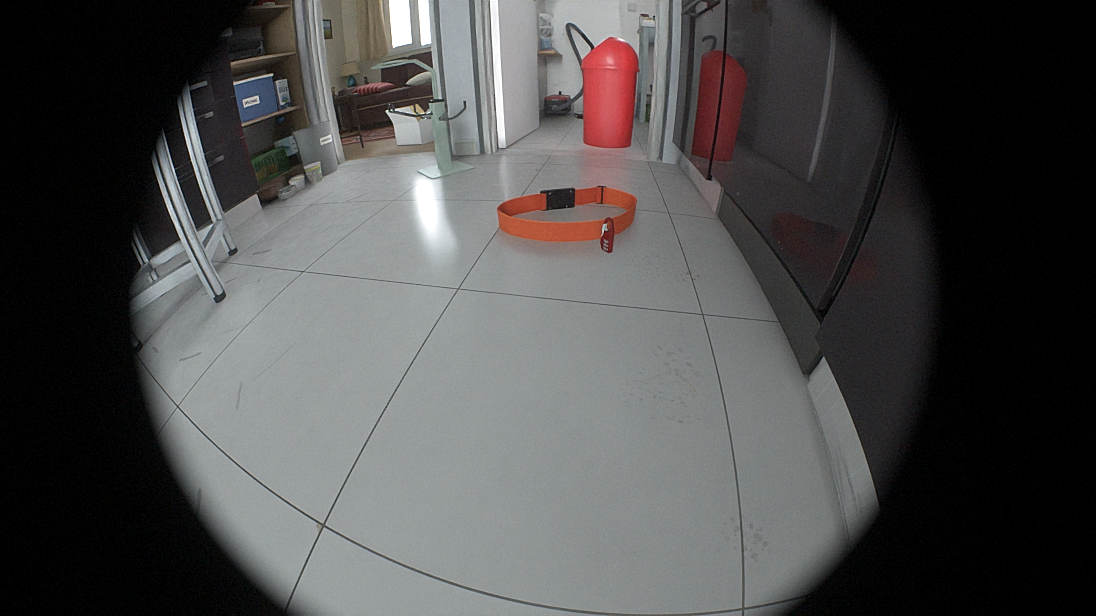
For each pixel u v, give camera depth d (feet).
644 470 1.035
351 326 1.705
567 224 2.322
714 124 2.386
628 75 4.362
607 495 0.971
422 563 0.772
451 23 3.667
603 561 0.783
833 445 0.904
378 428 1.190
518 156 4.686
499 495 0.987
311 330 1.676
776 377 1.299
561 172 3.906
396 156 5.458
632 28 7.721
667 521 0.868
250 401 1.224
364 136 8.926
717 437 1.103
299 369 1.427
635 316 1.717
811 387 1.171
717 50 2.069
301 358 1.491
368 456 1.082
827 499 0.769
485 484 1.020
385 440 1.147
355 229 2.813
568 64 8.893
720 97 2.206
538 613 0.654
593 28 7.984
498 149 5.184
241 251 2.698
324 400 1.284
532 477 1.042
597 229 2.381
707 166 2.643
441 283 2.024
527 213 2.865
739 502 0.871
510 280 2.025
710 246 2.334
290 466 0.990
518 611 0.659
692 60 2.860
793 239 1.264
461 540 0.849
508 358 1.510
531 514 0.929
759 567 0.657
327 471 1.004
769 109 1.398
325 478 0.978
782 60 1.139
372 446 1.120
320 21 3.884
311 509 0.862
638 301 1.820
